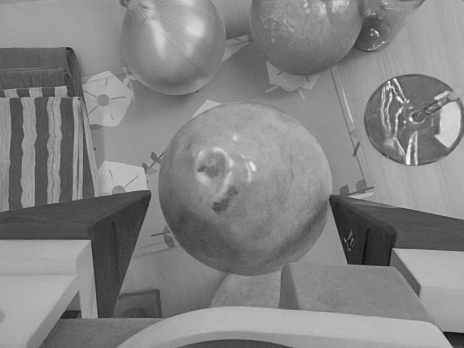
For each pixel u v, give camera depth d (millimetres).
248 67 315
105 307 102
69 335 73
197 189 121
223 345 54
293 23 248
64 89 295
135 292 297
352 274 70
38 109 287
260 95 311
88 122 301
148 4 249
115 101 316
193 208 124
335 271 70
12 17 330
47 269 84
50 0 331
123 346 60
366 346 55
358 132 306
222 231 124
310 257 295
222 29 269
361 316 59
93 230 92
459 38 312
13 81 298
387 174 300
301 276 69
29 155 289
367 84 310
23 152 289
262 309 59
